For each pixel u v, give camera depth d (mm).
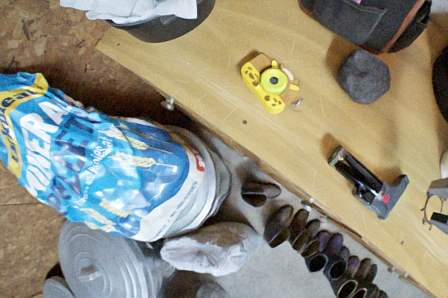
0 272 430
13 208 446
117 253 610
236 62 362
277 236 1016
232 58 365
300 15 346
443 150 255
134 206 486
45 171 350
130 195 480
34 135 304
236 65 362
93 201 431
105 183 435
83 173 399
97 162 402
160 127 537
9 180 401
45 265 722
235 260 625
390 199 253
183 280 1223
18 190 447
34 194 341
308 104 328
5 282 464
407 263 252
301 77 335
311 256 891
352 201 296
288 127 332
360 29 252
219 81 365
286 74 308
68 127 355
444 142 255
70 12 323
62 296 661
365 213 289
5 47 232
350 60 269
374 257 984
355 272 947
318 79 328
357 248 1022
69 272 649
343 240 1010
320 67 329
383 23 220
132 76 657
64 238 671
